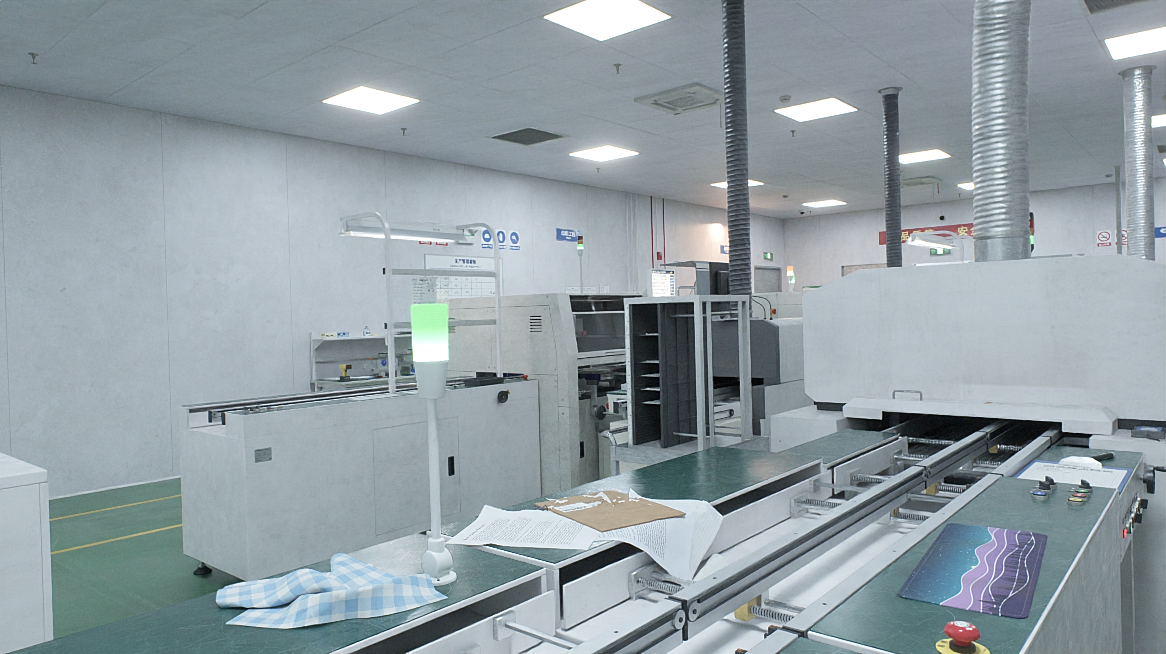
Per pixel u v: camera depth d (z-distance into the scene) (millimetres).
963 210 13538
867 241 14663
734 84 4343
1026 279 2668
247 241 7162
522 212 9958
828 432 2894
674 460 2187
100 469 6203
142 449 6445
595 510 1634
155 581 3959
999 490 1731
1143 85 6094
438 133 7632
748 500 2160
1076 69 6113
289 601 1136
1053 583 1152
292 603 1124
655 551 1476
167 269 6619
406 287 8537
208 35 4876
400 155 8503
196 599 1187
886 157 6527
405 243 8536
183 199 6730
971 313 2786
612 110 6957
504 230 9699
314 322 7673
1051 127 8132
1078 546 1322
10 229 5771
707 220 13489
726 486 1846
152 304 6522
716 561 1579
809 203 13521
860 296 3051
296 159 7553
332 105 6536
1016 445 2908
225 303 6996
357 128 7341
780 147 8757
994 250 2782
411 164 8616
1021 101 2747
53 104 5995
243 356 7116
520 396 4973
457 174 9128
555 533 1486
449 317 5705
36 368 5882
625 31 5011
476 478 4673
